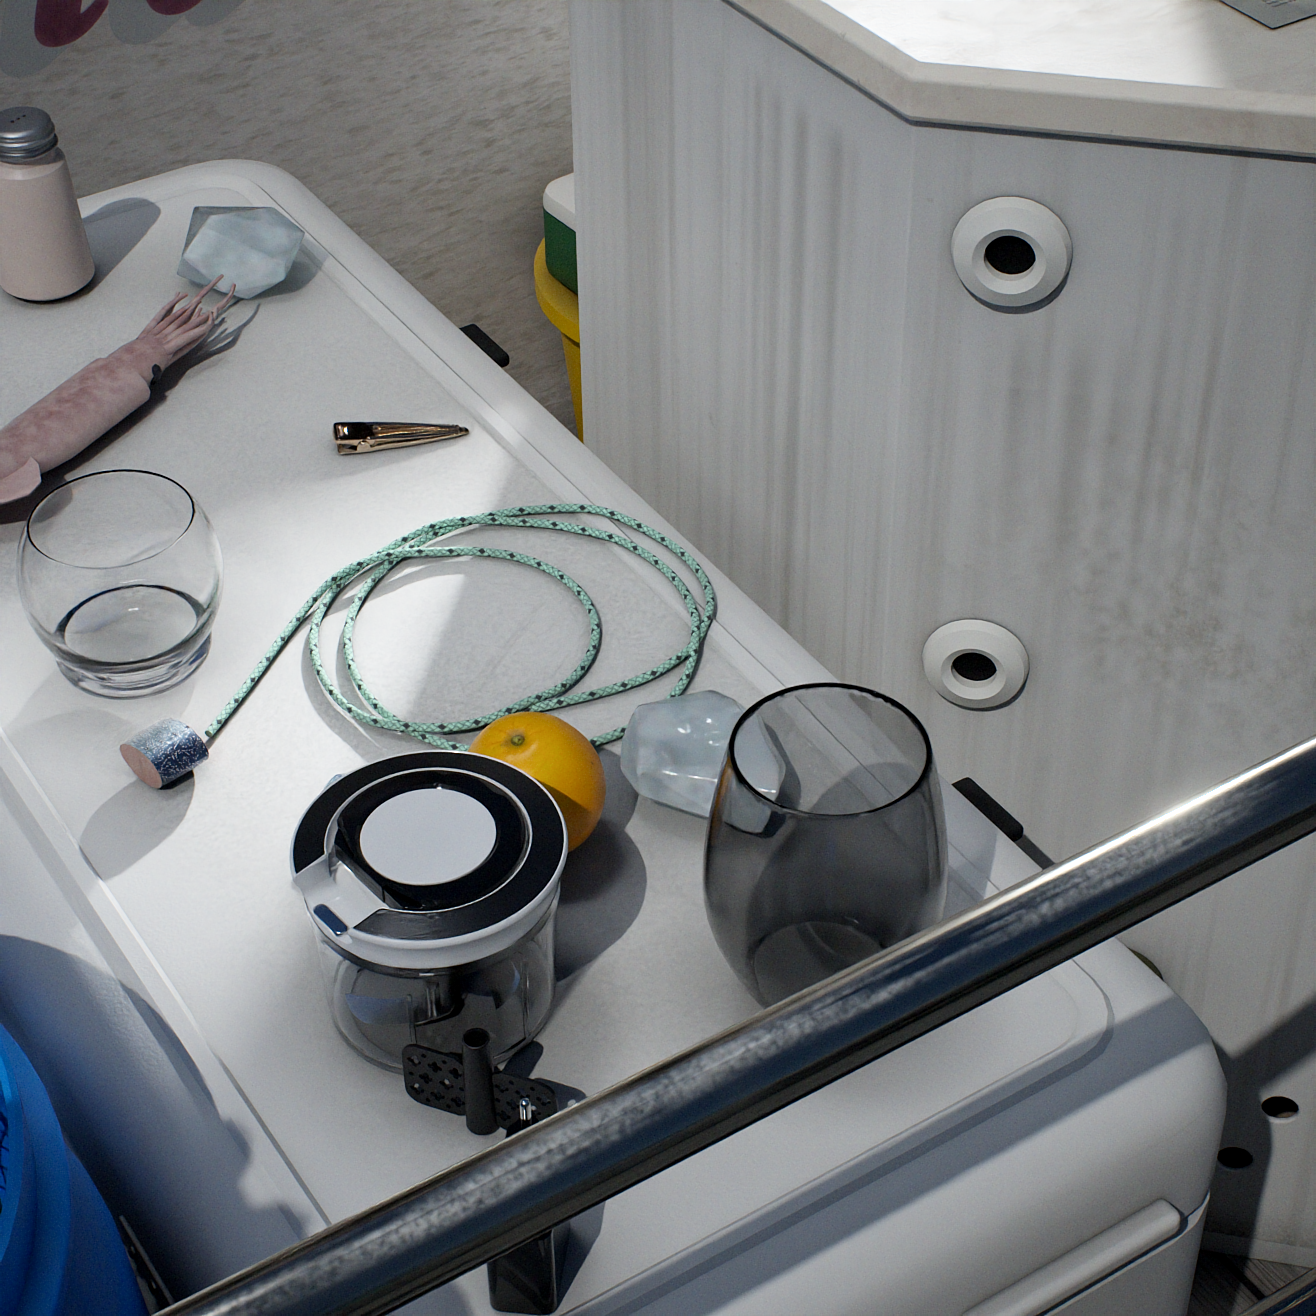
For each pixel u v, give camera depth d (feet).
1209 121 3.640
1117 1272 3.568
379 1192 3.323
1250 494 4.039
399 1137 3.393
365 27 6.247
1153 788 4.459
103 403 4.607
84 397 4.600
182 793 3.918
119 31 5.887
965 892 3.733
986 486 4.139
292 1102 3.442
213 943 3.672
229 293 4.869
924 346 4.000
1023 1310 3.374
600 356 4.946
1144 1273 3.610
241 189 5.344
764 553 4.650
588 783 3.678
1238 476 4.023
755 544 4.668
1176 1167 3.486
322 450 4.618
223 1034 3.538
